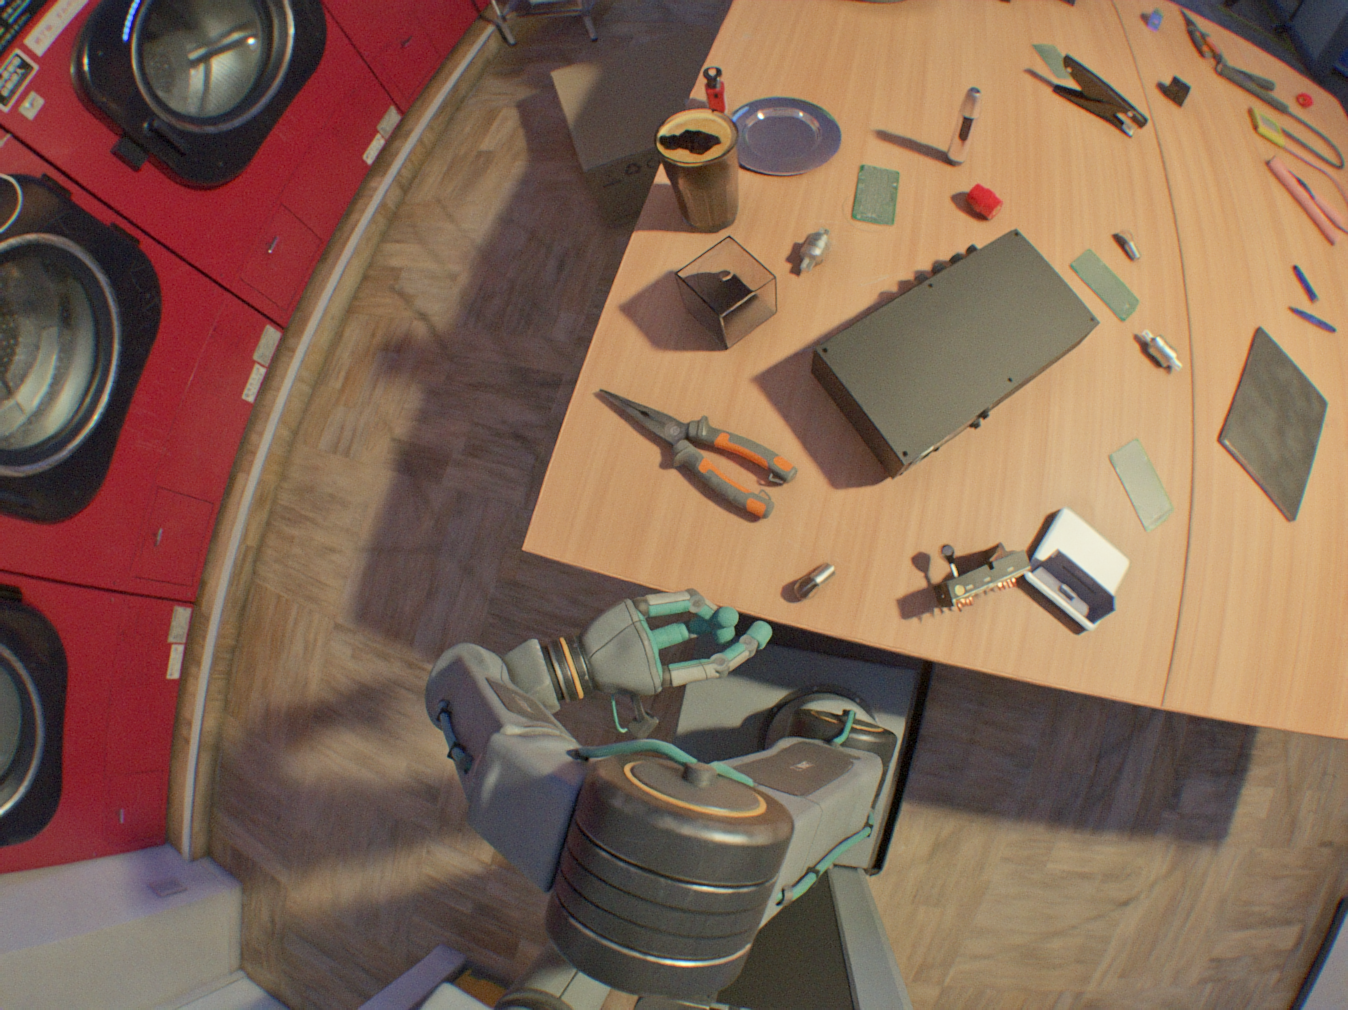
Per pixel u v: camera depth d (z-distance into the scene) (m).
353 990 1.311
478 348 1.652
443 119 1.873
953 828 1.203
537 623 1.462
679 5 1.887
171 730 1.441
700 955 0.212
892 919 1.175
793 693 0.785
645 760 0.296
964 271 0.585
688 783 0.261
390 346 1.711
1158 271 0.620
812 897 0.614
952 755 1.243
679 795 0.242
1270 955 0.855
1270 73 0.647
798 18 0.802
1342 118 0.594
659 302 0.715
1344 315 0.544
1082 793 1.157
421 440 1.621
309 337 1.661
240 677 1.577
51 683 0.946
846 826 0.424
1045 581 0.562
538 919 1.302
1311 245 0.575
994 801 1.199
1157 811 1.098
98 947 0.808
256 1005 1.238
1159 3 0.723
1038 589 0.567
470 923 1.321
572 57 1.892
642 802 0.230
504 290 1.681
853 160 0.720
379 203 1.746
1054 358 0.561
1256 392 0.554
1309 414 0.530
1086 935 1.057
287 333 1.687
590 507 0.675
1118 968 1.005
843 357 0.586
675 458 0.649
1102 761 1.165
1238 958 0.894
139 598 1.299
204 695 1.477
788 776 0.384
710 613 0.570
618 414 0.693
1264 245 0.594
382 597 1.544
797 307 0.686
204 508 1.507
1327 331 0.549
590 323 1.609
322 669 1.533
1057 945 1.069
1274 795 1.008
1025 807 1.180
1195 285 0.607
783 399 0.666
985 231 0.670
